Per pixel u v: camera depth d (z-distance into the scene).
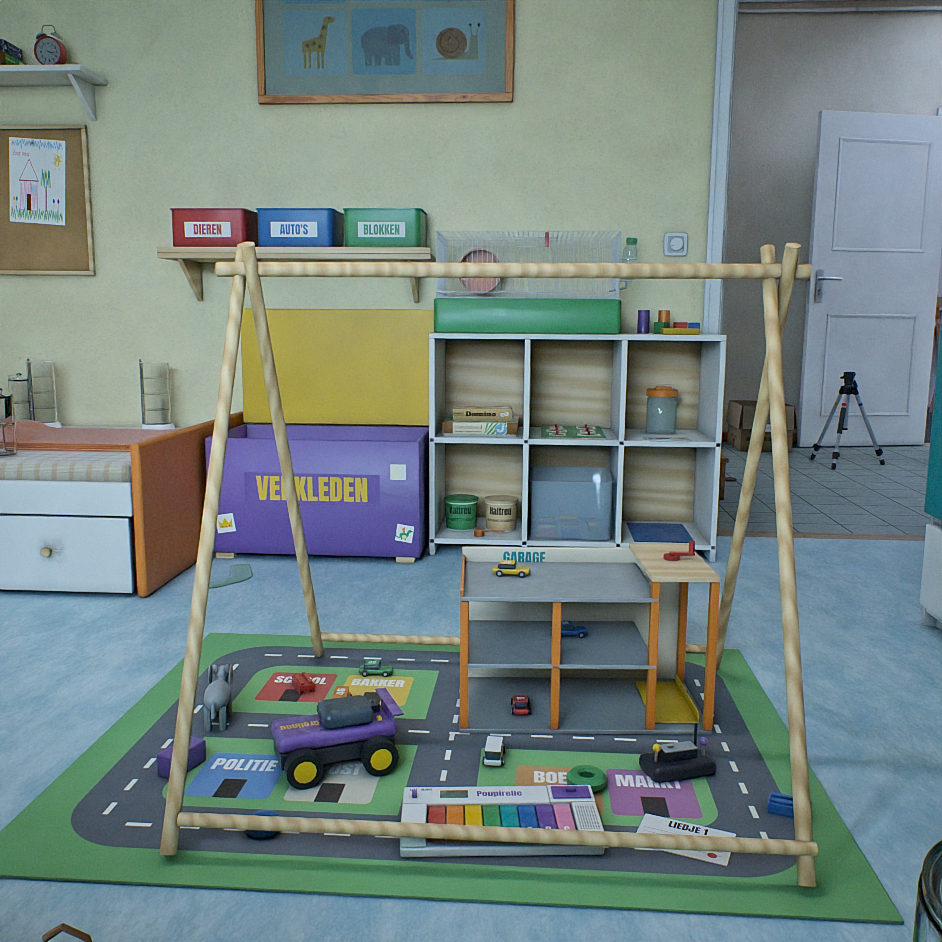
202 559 1.412
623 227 3.189
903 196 5.563
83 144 3.254
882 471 4.835
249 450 2.908
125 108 3.243
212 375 3.377
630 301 3.228
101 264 3.339
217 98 3.215
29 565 2.549
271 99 3.181
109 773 1.554
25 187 3.300
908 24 5.528
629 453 3.288
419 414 3.261
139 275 3.336
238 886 1.248
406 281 3.271
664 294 3.216
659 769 1.530
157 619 2.368
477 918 1.194
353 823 1.285
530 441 2.956
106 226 3.315
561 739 1.693
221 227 3.080
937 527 2.269
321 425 3.277
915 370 5.766
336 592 2.614
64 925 0.367
